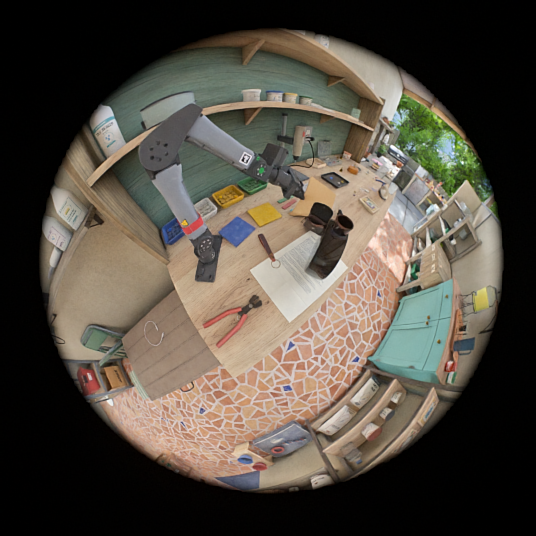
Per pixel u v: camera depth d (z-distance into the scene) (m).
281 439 0.512
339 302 1.259
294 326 0.362
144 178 0.284
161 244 0.432
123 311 0.548
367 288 1.327
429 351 0.353
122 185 0.224
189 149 0.335
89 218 0.124
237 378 0.914
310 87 0.285
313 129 0.585
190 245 0.466
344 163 0.878
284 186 0.399
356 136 0.740
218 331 0.346
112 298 0.426
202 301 0.381
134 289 0.565
